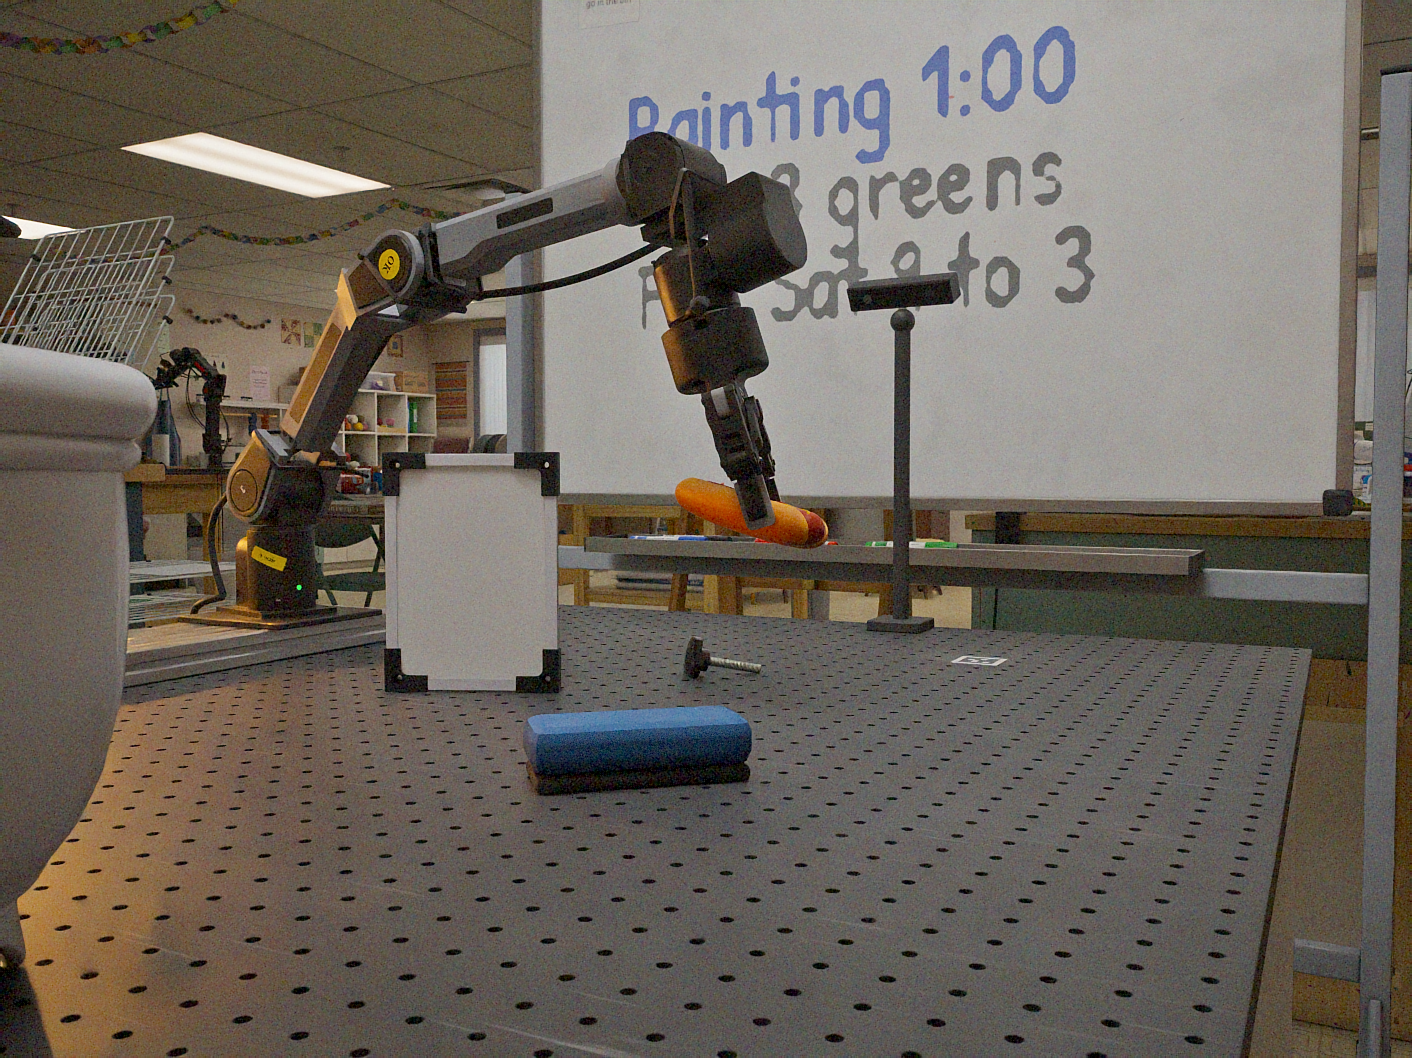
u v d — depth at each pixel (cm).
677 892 52.4
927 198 166.4
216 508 126.7
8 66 439.4
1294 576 146.1
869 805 66.0
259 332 1045.0
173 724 87.1
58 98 477.1
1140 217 153.4
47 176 604.6
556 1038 39.0
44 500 38.5
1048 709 92.2
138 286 942.8
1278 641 207.2
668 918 49.4
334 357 114.8
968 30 162.8
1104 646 124.7
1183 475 152.1
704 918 49.4
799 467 177.0
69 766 40.7
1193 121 150.0
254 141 540.4
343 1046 38.5
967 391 164.8
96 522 41.2
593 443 193.9
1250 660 115.6
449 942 46.9
